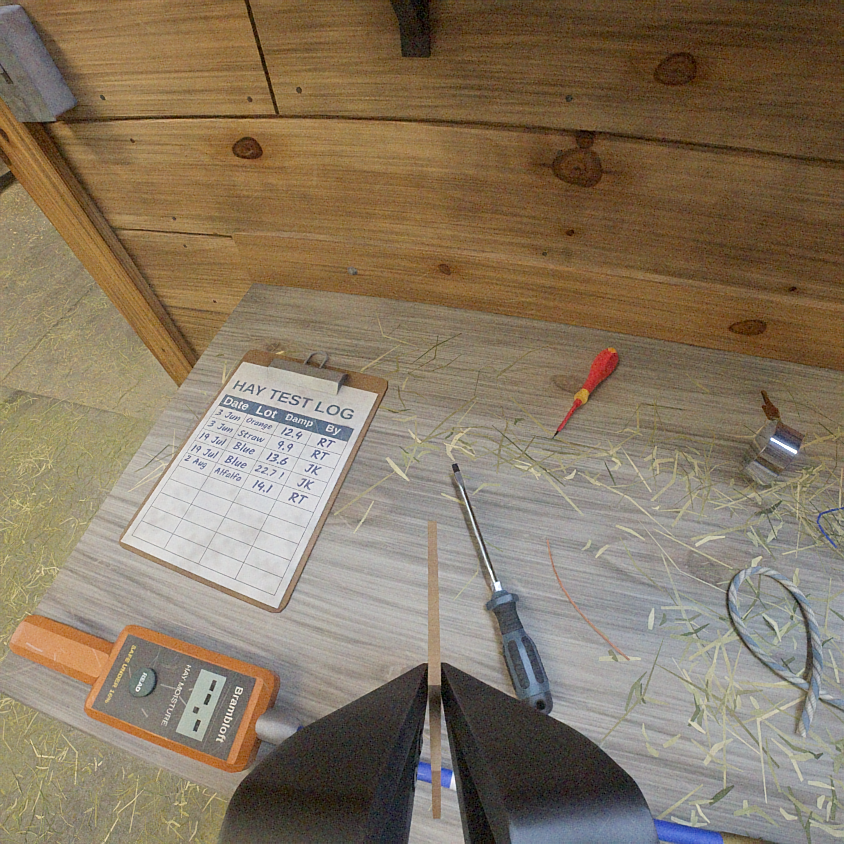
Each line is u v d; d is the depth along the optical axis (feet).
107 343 6.292
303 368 1.950
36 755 3.360
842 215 1.423
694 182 1.485
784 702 1.177
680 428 1.744
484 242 1.934
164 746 1.115
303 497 1.631
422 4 1.233
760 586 1.372
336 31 1.373
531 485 1.637
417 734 0.330
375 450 1.755
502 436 1.758
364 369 1.999
